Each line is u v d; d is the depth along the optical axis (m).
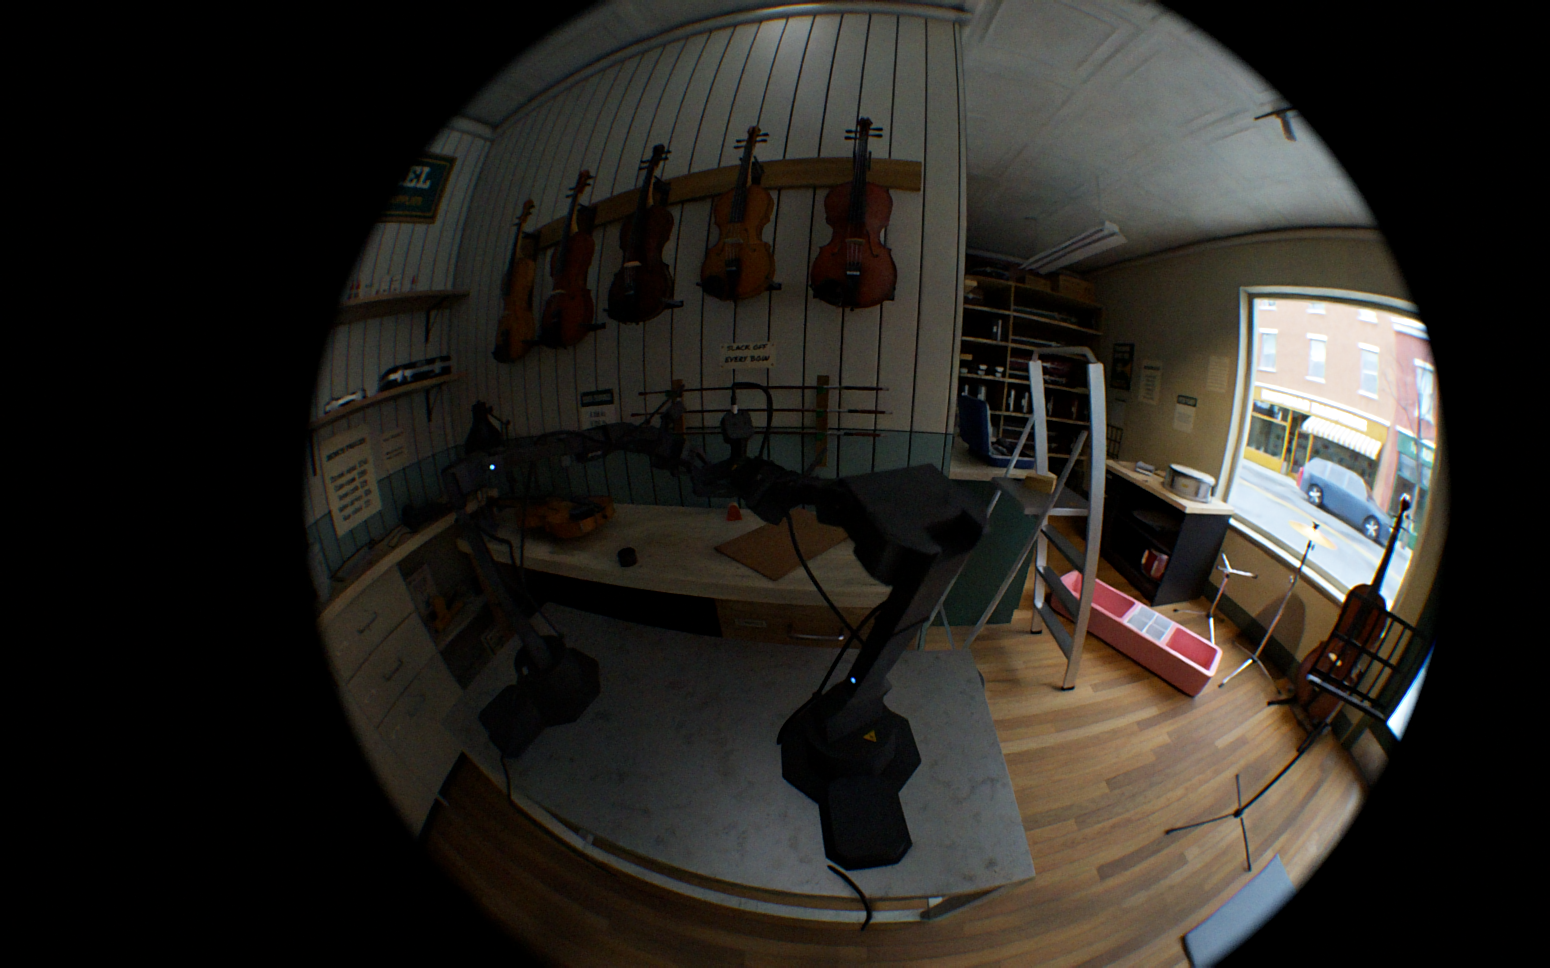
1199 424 2.113
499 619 0.785
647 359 0.879
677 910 0.442
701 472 0.548
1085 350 0.928
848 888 0.262
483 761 0.231
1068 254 2.023
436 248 0.398
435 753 0.332
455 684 0.590
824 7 0.361
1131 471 2.392
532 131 0.401
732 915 0.484
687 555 0.769
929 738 0.499
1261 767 0.642
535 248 0.655
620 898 0.399
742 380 0.923
